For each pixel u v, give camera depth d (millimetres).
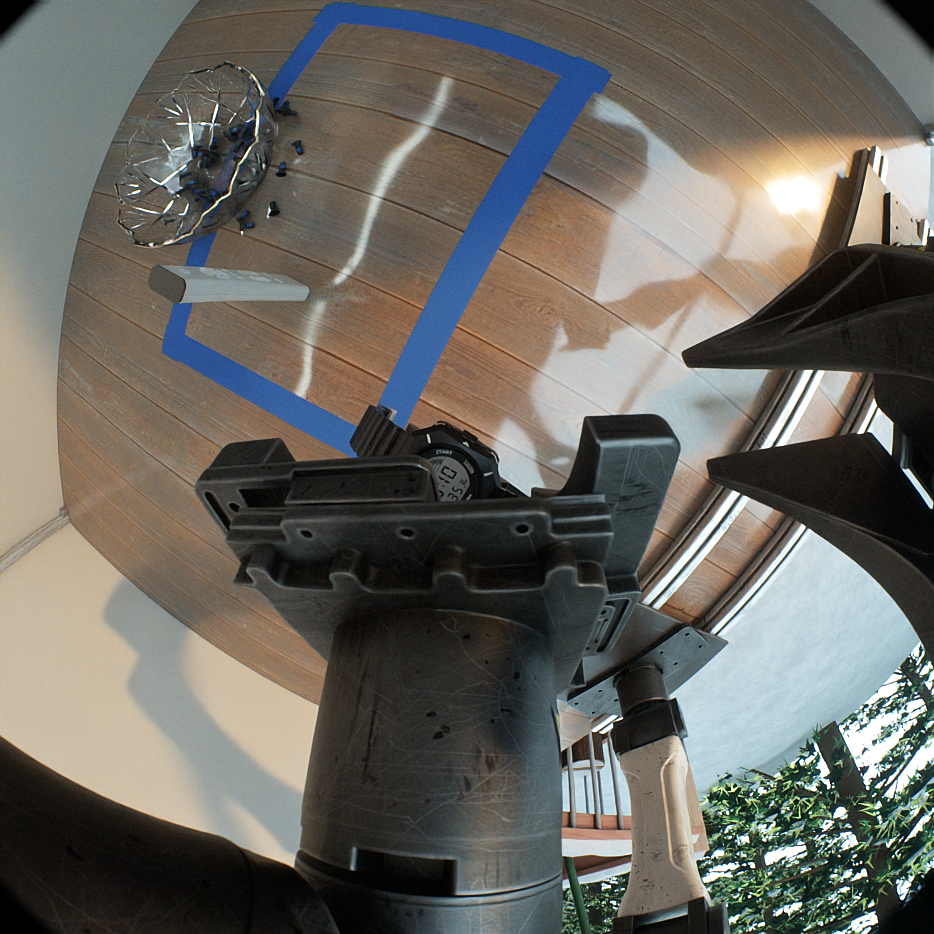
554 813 51
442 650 67
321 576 75
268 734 496
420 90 256
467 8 204
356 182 299
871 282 56
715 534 355
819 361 64
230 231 324
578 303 323
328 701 67
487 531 66
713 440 350
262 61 236
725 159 241
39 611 365
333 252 328
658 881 130
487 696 62
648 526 91
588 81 233
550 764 59
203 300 206
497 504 65
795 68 150
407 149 283
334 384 376
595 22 195
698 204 268
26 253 238
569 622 77
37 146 141
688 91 216
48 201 226
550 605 72
